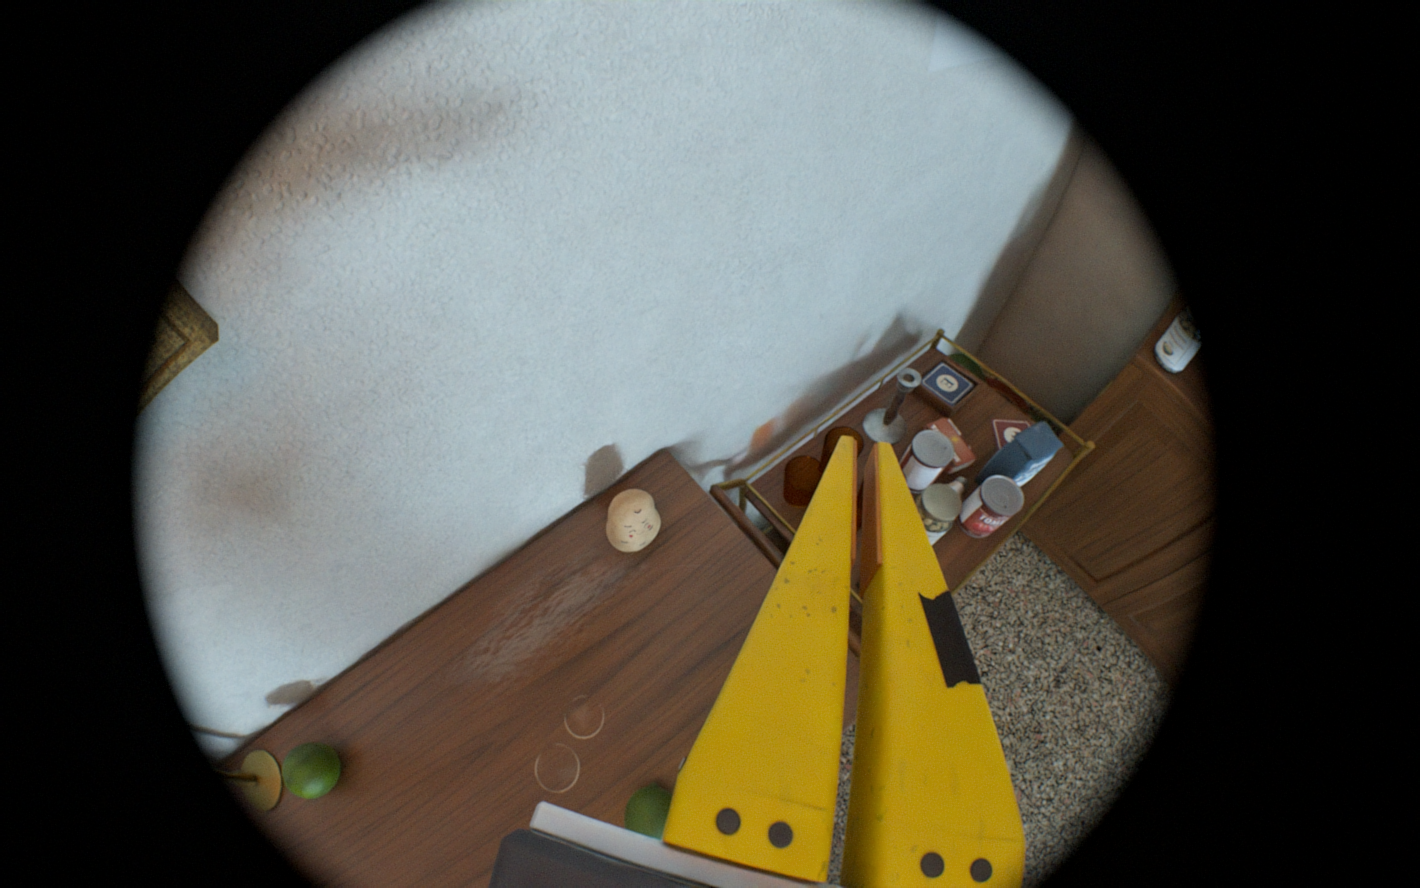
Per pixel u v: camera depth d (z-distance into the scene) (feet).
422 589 2.013
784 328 2.352
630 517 1.924
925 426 3.079
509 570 2.191
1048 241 3.993
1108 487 3.424
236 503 1.175
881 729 0.301
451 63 0.816
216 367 0.923
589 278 1.432
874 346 3.270
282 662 1.735
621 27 0.949
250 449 1.108
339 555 1.566
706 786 0.275
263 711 1.856
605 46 0.965
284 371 1.042
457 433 1.539
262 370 1.004
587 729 1.843
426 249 1.070
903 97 1.642
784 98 1.356
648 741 1.802
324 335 1.051
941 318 3.764
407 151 0.893
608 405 1.926
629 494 1.947
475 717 1.898
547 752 1.814
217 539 1.200
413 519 1.685
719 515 2.216
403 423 1.377
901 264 2.639
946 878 0.232
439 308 1.199
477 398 1.490
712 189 1.465
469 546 2.013
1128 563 3.615
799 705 0.308
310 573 1.531
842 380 3.347
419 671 2.007
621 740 1.813
